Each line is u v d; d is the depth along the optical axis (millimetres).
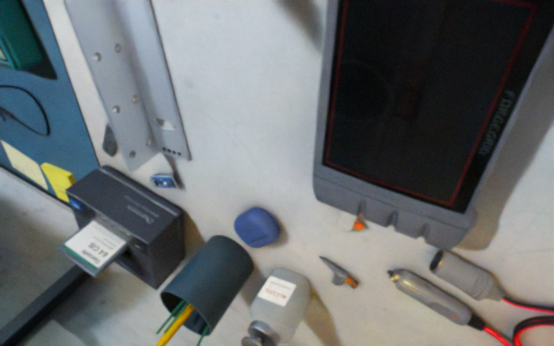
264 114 335
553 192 244
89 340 568
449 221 251
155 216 485
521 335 326
